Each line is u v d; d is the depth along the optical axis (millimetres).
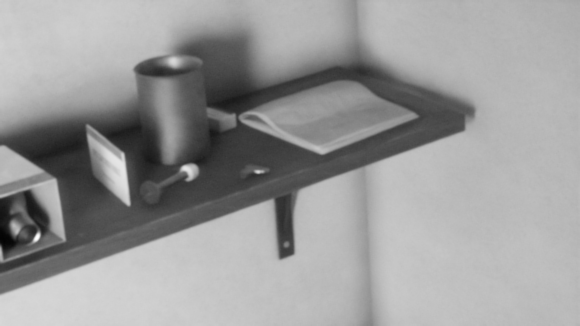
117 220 1372
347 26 1761
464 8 1594
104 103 1572
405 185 1795
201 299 1752
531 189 1598
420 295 1845
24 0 1471
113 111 1583
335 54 1763
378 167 1832
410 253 1833
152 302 1704
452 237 1748
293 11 1699
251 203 1437
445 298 1801
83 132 1567
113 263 1650
